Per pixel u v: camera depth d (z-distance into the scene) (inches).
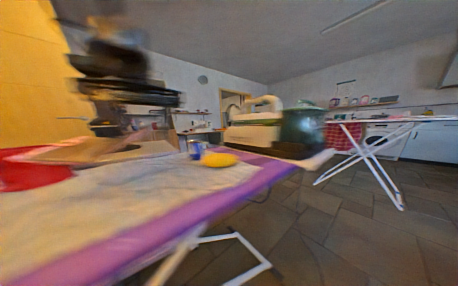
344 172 64.88
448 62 69.29
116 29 4.83
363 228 31.17
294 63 99.40
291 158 13.86
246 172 10.16
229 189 7.88
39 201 7.05
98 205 6.50
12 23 28.02
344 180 56.28
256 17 54.88
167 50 76.68
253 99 20.02
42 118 33.33
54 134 35.21
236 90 126.97
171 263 9.95
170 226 5.21
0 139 30.11
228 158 10.84
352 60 96.89
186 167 11.91
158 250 4.58
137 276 22.78
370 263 23.56
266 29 62.15
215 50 78.35
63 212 6.04
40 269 3.69
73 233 4.79
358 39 72.30
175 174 10.29
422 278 21.11
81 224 5.23
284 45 75.61
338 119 106.92
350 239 28.42
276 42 72.52
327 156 15.42
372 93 93.43
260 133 16.31
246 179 9.16
